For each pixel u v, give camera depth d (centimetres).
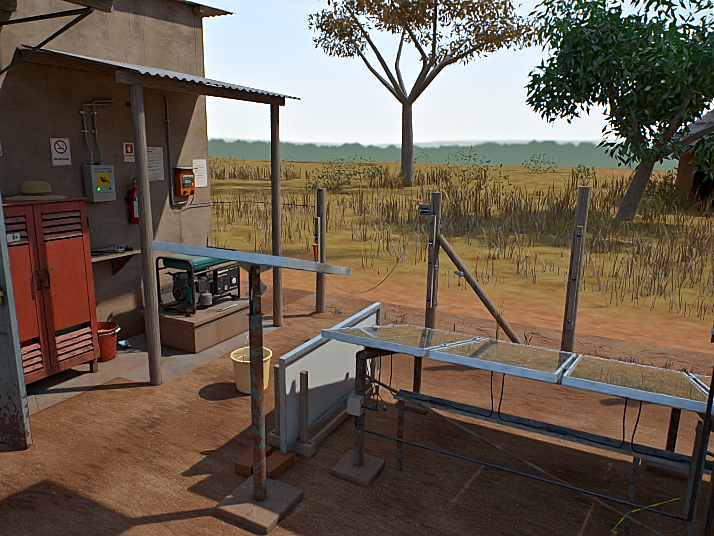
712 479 185.0
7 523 238.7
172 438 311.0
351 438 314.4
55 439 307.9
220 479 273.0
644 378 242.4
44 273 351.5
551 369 229.2
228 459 290.7
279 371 275.8
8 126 363.1
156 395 364.3
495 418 252.7
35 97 377.2
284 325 513.9
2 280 276.0
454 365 424.5
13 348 283.6
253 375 236.4
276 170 477.8
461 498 261.2
